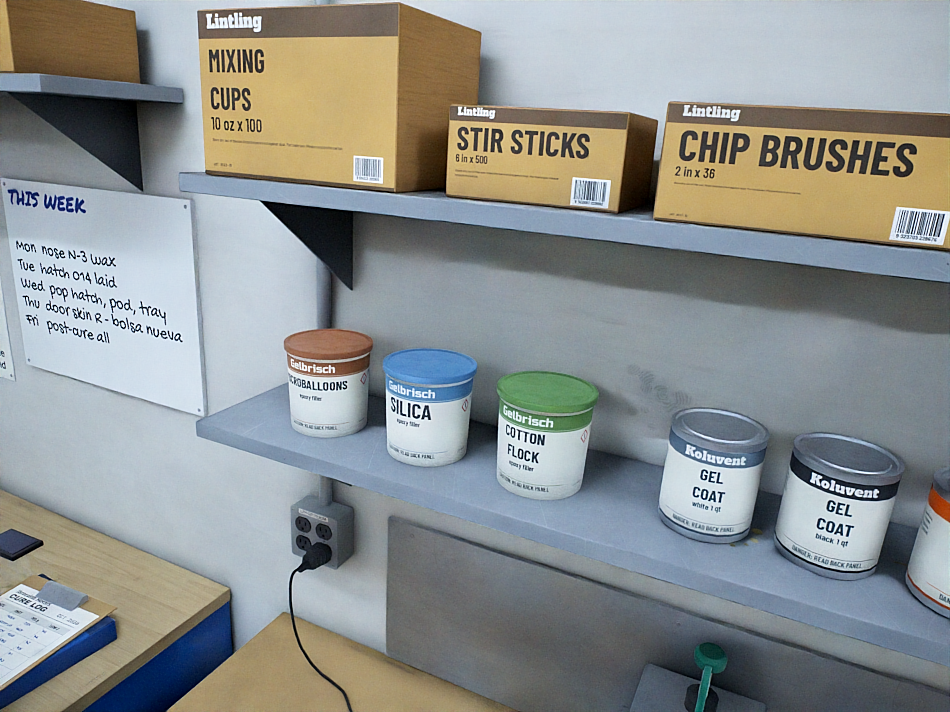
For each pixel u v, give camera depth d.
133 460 1.493
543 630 1.115
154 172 1.251
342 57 0.766
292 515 1.242
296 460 0.941
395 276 1.080
